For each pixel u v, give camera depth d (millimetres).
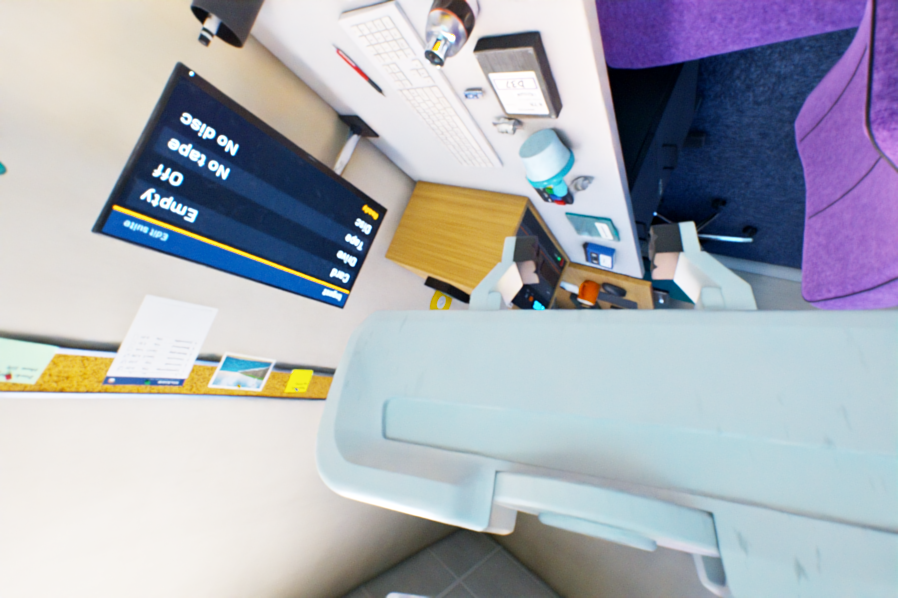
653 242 147
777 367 97
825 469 85
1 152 598
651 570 2244
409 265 1173
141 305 781
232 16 602
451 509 96
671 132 1153
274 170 771
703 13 645
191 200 672
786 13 598
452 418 123
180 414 919
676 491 90
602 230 1000
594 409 106
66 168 655
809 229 488
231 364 969
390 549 1962
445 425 122
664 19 678
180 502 988
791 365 96
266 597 1344
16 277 648
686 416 98
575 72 521
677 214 2223
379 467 110
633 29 722
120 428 831
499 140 786
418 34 577
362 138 1096
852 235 406
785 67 1152
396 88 722
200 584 1113
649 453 98
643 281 1386
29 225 642
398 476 105
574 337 121
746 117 1373
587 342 118
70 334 721
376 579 1912
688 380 102
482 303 151
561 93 572
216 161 685
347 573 1707
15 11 569
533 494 90
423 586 2001
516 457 109
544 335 125
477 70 600
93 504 837
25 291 661
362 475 110
